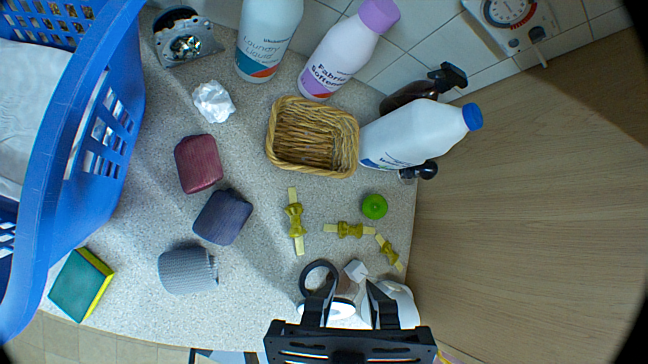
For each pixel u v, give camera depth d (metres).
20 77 0.168
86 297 0.204
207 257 0.281
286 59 0.422
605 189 0.162
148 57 0.310
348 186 0.441
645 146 0.112
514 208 0.293
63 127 0.087
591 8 0.136
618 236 0.134
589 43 0.180
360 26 0.252
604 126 0.169
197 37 0.298
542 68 0.267
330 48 0.293
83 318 0.195
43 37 0.215
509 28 0.219
